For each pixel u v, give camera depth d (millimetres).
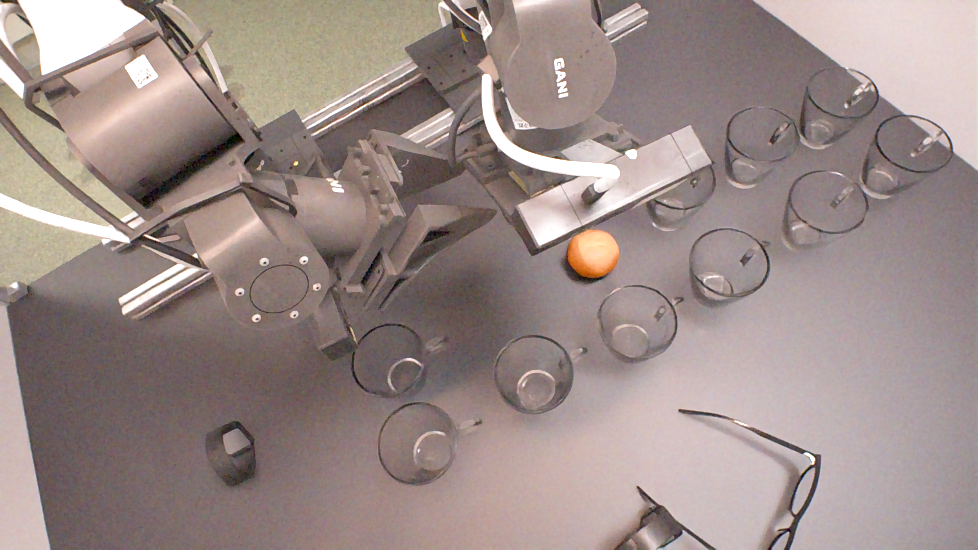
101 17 292
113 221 303
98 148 269
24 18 397
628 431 619
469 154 378
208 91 291
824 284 659
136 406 715
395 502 621
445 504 613
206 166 315
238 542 625
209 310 761
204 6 2281
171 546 633
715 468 591
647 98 812
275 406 689
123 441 696
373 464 642
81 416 719
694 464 595
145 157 281
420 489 623
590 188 303
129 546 639
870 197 698
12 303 815
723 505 574
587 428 627
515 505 603
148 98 273
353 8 2139
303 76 2016
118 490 670
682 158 330
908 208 684
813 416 599
